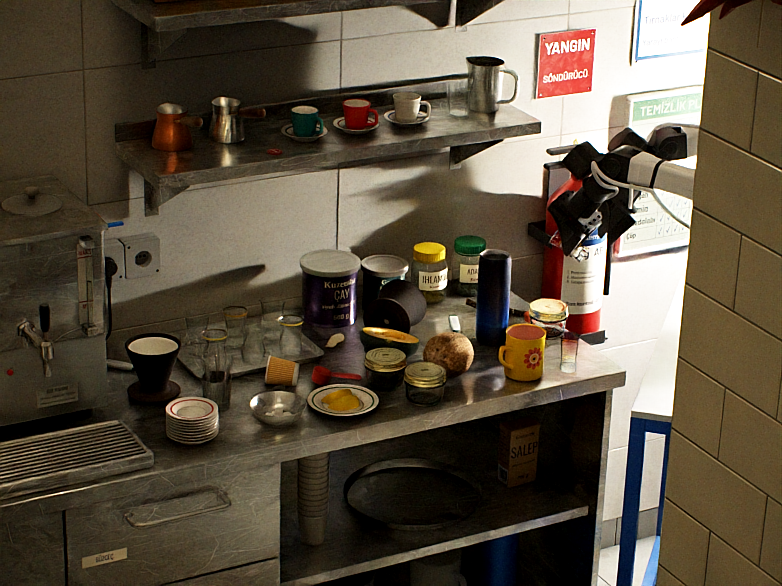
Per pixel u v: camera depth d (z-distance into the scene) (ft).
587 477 15.338
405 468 15.773
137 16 13.401
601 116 16.311
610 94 16.272
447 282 16.063
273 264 15.279
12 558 12.798
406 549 14.675
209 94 14.466
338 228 15.451
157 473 13.016
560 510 15.298
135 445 13.108
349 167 15.295
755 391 8.008
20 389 13.241
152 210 14.525
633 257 17.045
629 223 14.966
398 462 15.794
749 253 7.885
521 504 15.357
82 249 13.058
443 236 15.974
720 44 7.808
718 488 8.347
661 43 16.315
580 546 15.606
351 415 13.745
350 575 14.470
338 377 14.399
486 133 14.795
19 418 13.318
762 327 7.896
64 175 14.136
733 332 8.067
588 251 16.059
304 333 15.059
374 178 15.443
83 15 13.755
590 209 14.298
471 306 15.616
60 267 13.029
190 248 14.866
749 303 7.942
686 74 16.587
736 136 7.825
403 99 14.832
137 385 14.023
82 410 13.625
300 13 13.653
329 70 14.886
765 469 8.042
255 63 14.557
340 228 15.460
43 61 13.736
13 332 13.036
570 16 15.785
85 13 13.757
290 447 13.466
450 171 15.772
